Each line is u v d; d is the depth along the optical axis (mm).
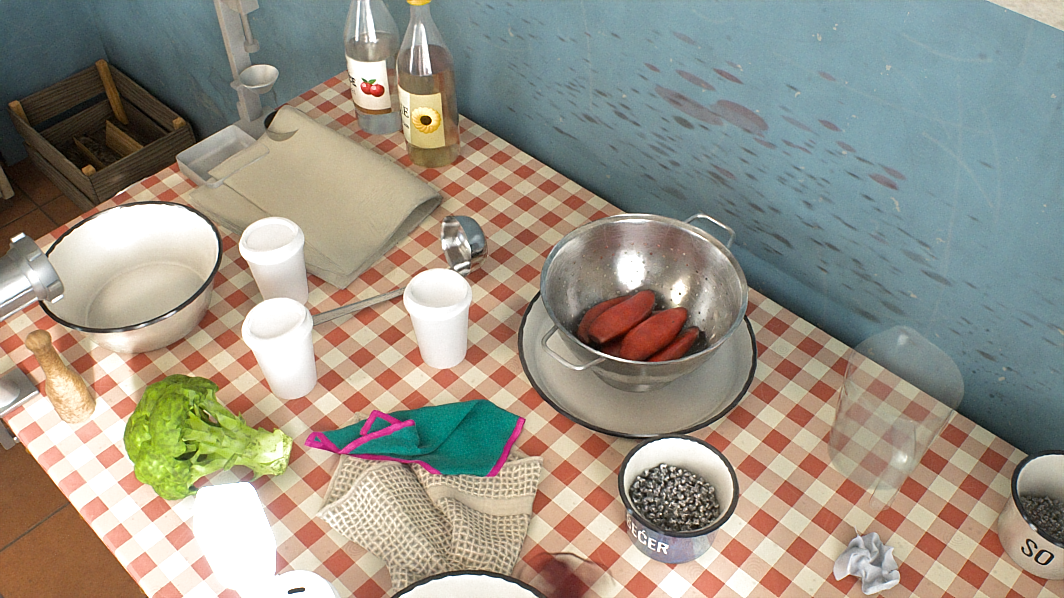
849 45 1040
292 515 1072
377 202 1373
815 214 1208
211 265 1277
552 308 1160
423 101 1377
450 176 1462
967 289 1105
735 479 999
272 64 2045
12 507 1969
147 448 1000
